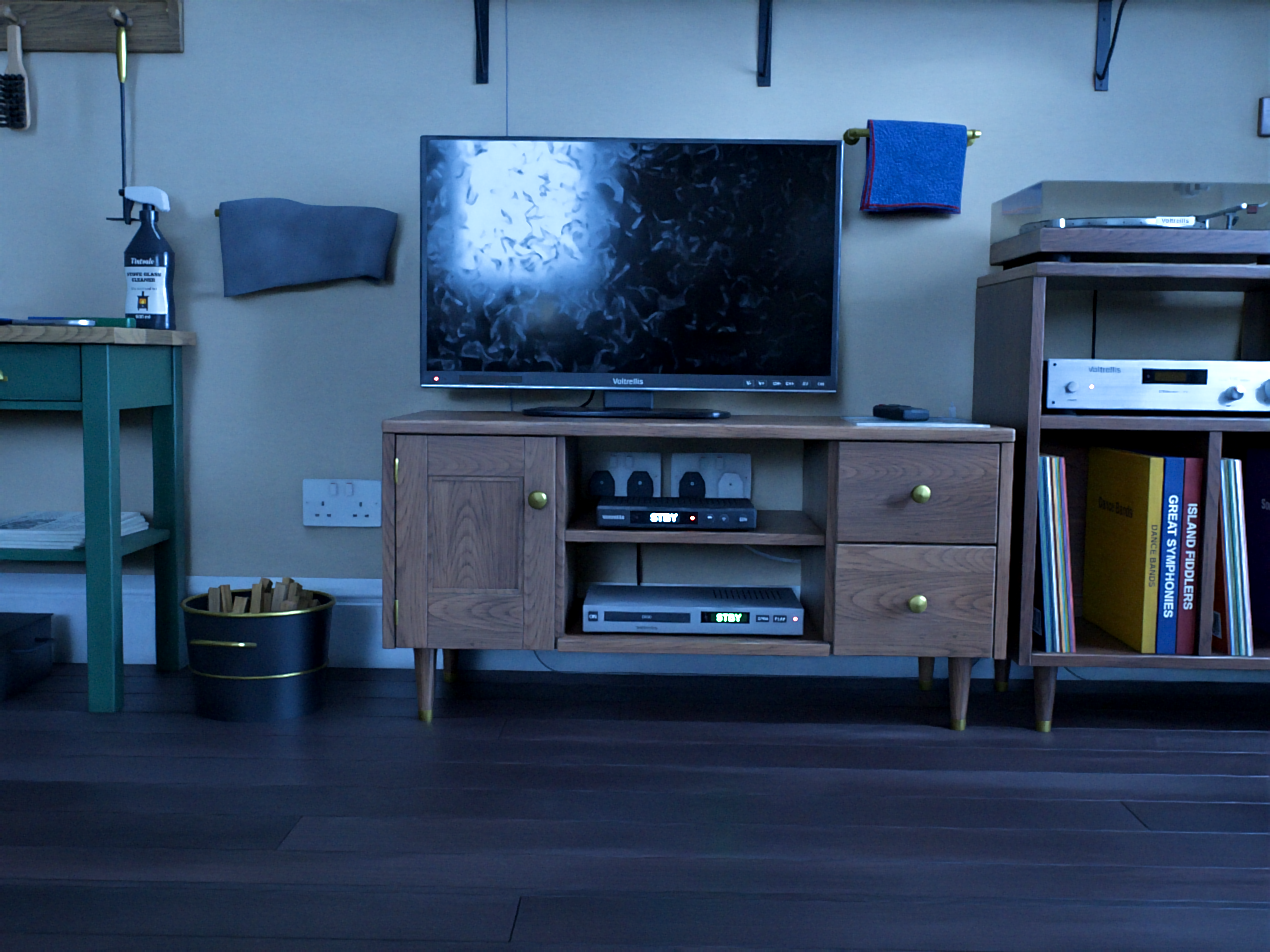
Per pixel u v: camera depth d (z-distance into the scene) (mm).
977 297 2572
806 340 2434
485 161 2416
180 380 2636
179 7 2606
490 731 2259
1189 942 1470
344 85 2633
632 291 2431
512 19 2618
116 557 2336
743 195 2414
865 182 2560
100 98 2642
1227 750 2208
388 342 2673
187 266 2667
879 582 2235
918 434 2206
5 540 2358
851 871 1661
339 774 2017
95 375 2291
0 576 2714
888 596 2237
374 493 2663
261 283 2606
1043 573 2245
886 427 2208
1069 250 2211
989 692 2575
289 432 2691
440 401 2681
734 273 2426
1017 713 2423
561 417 2379
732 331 2435
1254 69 2606
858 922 1511
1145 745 2230
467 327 2441
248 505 2704
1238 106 2612
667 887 1603
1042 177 2628
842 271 2649
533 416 2403
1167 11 2599
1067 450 2600
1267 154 2619
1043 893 1601
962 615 2238
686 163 2411
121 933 1455
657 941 1454
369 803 1888
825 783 2006
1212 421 2205
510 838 1759
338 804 1882
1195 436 2269
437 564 2249
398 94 2633
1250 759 2159
